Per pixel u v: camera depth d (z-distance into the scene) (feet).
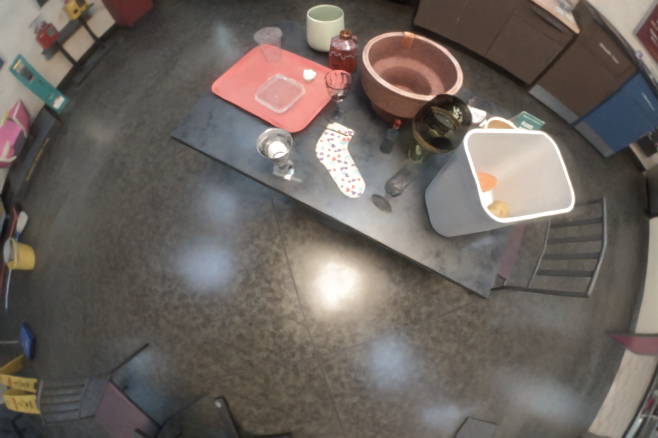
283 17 6.194
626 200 5.190
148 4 6.152
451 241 2.315
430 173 2.465
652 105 2.501
